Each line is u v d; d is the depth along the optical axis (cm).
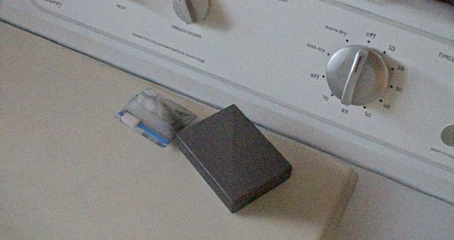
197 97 78.3
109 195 68.7
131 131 73.8
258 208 67.9
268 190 68.3
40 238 65.3
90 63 80.4
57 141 72.7
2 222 65.9
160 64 80.0
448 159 69.8
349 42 69.6
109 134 73.5
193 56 77.7
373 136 72.2
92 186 69.4
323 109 73.5
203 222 66.8
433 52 66.5
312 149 74.8
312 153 72.8
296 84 73.7
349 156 73.2
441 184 70.7
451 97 67.3
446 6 66.6
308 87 73.3
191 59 78.0
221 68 76.8
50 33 84.0
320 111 73.7
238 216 67.3
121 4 79.2
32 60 80.1
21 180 69.6
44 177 69.9
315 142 74.3
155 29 78.5
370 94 69.5
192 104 76.8
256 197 67.6
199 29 76.1
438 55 66.4
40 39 82.8
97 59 82.5
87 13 81.6
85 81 78.2
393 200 70.8
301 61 72.5
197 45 77.0
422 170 71.4
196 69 78.0
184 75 79.2
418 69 67.7
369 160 72.7
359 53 67.4
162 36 78.4
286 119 75.6
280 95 75.0
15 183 69.3
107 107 75.8
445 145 69.4
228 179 66.7
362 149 73.1
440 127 68.9
